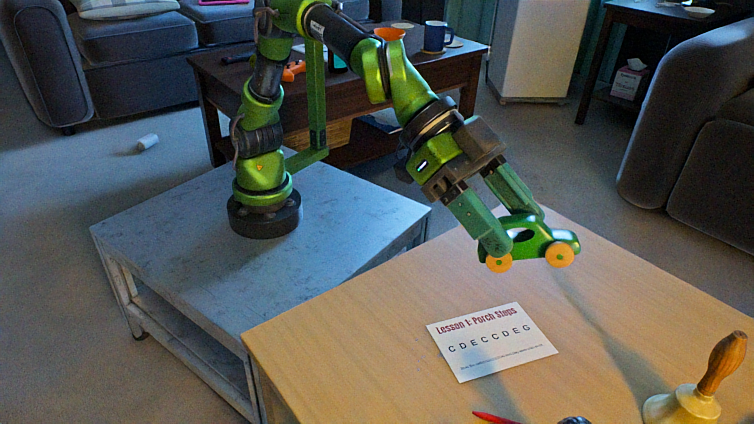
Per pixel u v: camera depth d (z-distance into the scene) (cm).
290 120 159.0
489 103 267.8
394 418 56.9
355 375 61.7
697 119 150.1
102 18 211.8
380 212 115.2
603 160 215.4
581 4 237.1
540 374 62.3
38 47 196.8
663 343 66.7
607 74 262.3
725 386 61.2
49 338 128.6
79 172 199.5
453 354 64.4
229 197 119.5
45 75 202.8
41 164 204.5
